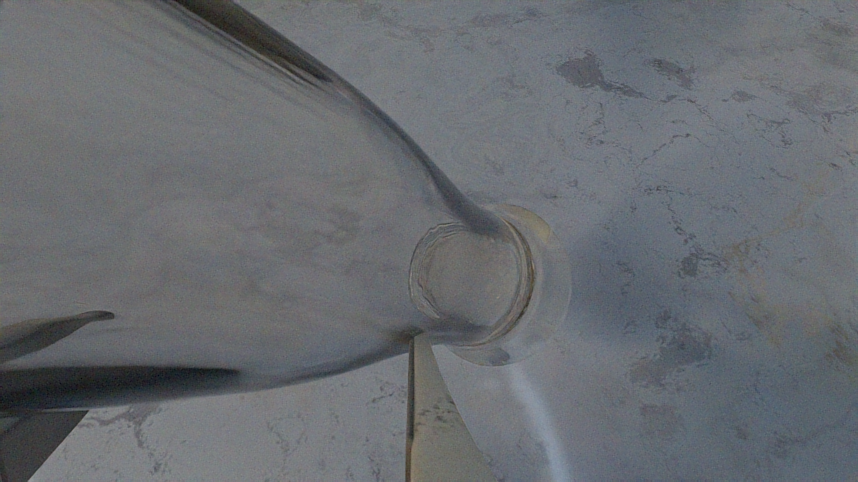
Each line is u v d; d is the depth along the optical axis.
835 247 0.318
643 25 0.437
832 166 0.351
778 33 0.424
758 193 0.341
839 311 0.296
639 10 0.447
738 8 0.443
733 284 0.307
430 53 0.428
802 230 0.325
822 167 0.350
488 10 0.456
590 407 0.272
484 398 0.276
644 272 0.313
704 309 0.299
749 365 0.281
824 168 0.350
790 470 0.253
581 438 0.264
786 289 0.304
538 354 0.288
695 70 0.405
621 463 0.257
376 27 0.449
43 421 0.101
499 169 0.360
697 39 0.425
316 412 0.276
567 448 0.262
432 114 0.391
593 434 0.265
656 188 0.346
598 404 0.273
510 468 0.258
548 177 0.355
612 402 0.273
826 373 0.278
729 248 0.320
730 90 0.392
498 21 0.447
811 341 0.287
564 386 0.278
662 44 0.423
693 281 0.309
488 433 0.267
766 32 0.426
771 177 0.348
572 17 0.446
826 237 0.322
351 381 0.284
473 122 0.385
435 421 0.097
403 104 0.397
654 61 0.413
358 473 0.259
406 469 0.095
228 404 0.280
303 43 0.440
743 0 0.449
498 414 0.272
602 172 0.355
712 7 0.446
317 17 0.459
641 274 0.312
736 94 0.390
